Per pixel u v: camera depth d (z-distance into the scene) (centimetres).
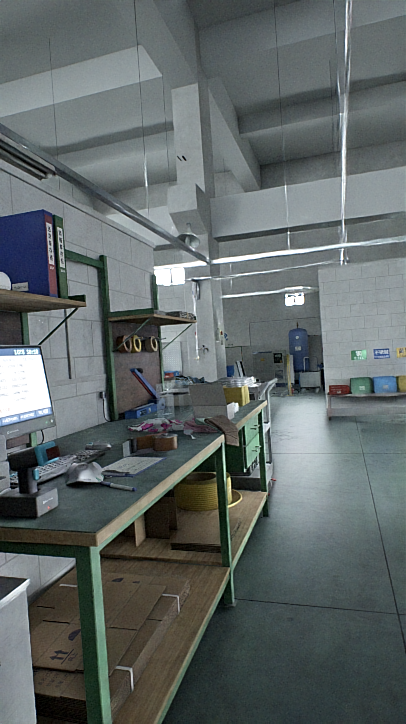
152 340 322.3
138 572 214.8
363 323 743.2
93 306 261.0
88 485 133.8
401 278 724.1
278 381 1397.8
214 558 224.2
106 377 267.6
